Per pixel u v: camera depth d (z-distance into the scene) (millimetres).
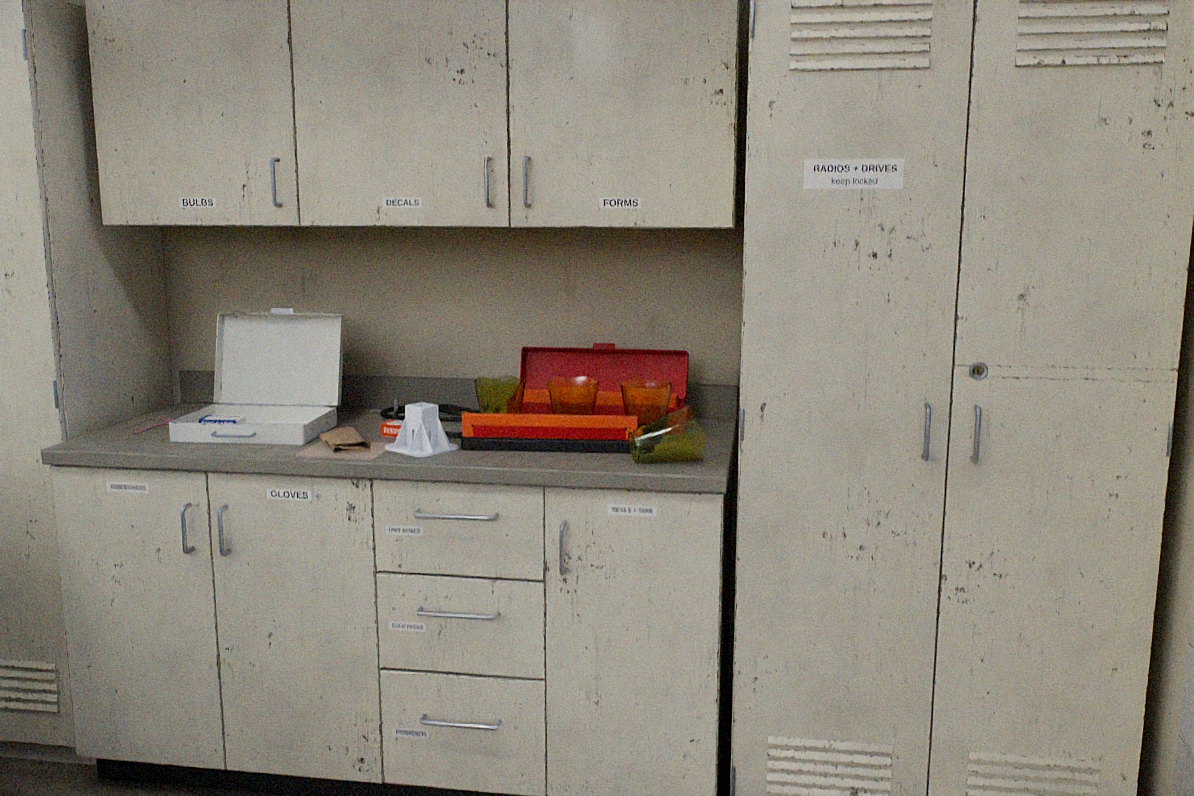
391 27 2602
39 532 2805
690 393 2981
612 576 2453
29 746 2954
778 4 2198
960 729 2406
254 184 2726
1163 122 2124
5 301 2703
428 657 2561
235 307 3172
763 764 2494
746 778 2507
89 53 2734
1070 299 2209
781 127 2239
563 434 2577
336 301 3119
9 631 2873
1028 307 2225
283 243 3114
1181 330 2186
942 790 2437
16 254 2675
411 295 3081
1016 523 2306
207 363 3218
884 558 2365
